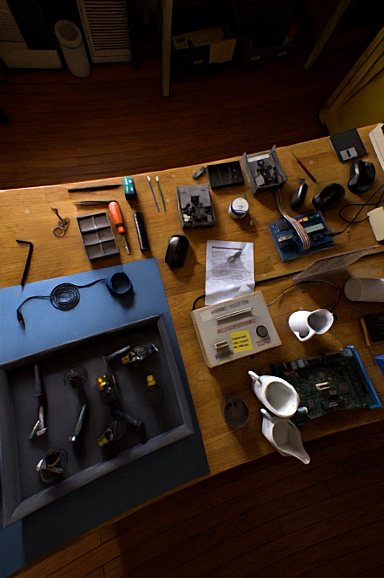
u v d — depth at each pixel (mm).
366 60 1543
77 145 1614
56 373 604
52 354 595
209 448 638
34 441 574
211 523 1274
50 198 729
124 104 1714
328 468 1382
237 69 1872
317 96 1898
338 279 777
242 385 678
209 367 678
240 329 643
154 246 734
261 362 697
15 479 549
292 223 758
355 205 839
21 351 636
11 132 1579
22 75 1662
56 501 586
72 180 1561
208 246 753
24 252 689
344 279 780
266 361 699
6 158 1542
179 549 1243
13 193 720
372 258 804
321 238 786
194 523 1266
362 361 730
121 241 726
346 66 1970
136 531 1236
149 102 1740
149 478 611
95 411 596
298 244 774
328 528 1331
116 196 754
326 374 696
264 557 1276
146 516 1249
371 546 1340
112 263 709
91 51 1681
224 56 1766
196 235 757
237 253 759
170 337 681
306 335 680
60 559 1195
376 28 1910
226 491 1305
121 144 1652
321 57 1905
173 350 675
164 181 784
